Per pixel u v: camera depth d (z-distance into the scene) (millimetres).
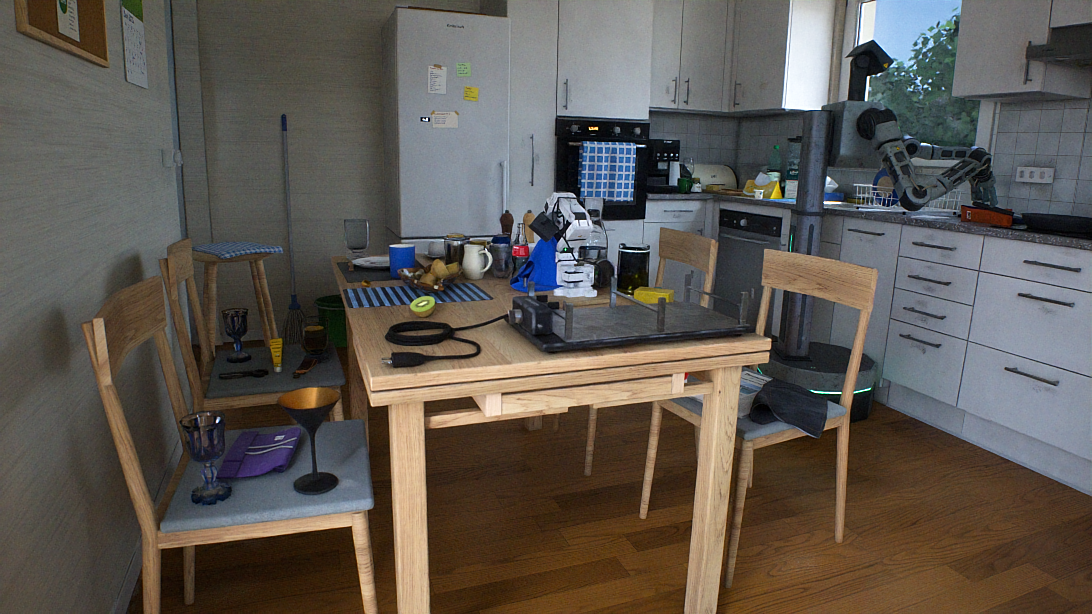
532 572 1789
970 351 2581
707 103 4287
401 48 3244
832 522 2060
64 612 1203
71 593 1249
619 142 3792
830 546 1927
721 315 1503
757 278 3846
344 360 3581
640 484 2295
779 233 3637
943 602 1666
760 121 4584
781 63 3846
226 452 1447
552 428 2756
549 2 3548
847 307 3194
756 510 2131
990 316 2492
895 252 2905
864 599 1684
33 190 1205
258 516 1208
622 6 3701
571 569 1807
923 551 1897
